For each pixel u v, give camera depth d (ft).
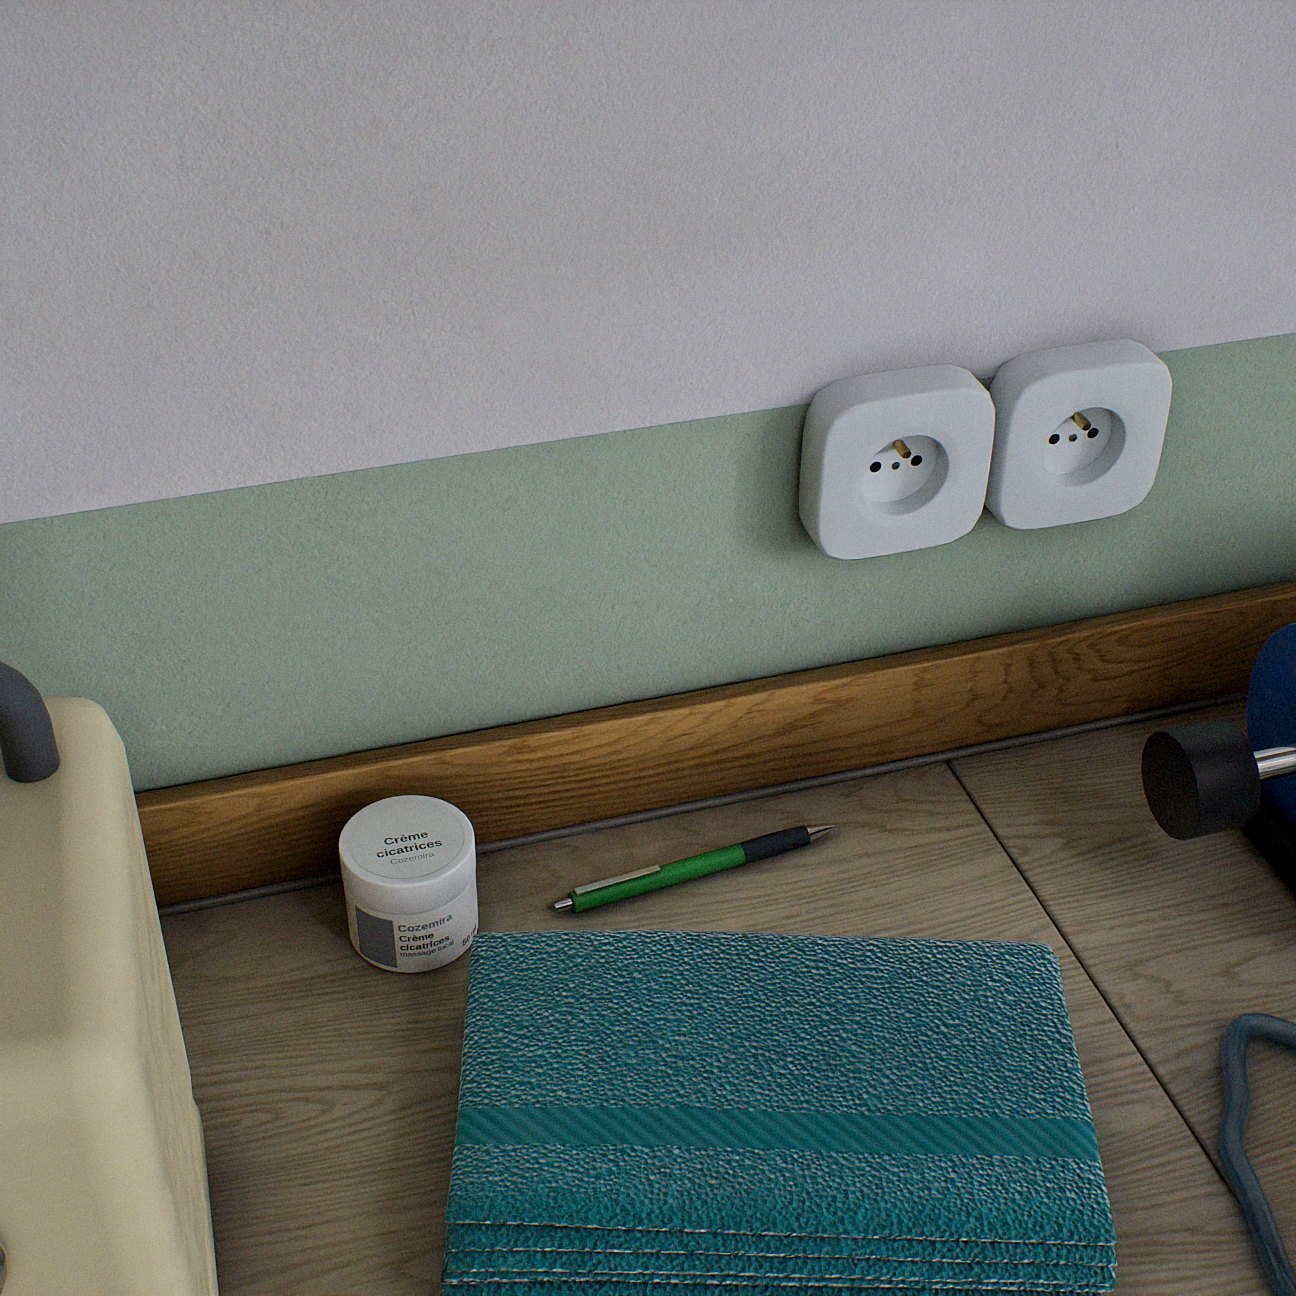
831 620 2.892
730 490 2.696
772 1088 2.289
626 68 2.289
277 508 2.494
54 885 1.734
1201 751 2.629
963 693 3.000
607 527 2.669
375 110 2.227
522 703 2.806
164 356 2.325
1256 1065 2.557
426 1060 2.553
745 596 2.815
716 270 2.486
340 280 2.337
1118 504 2.832
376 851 2.627
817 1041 2.345
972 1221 2.146
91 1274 1.705
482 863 2.859
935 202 2.524
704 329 2.532
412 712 2.755
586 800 2.893
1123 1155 2.436
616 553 2.700
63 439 2.348
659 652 2.827
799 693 2.896
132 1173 1.658
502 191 2.333
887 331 2.620
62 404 2.321
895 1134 2.237
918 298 2.604
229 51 2.136
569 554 2.677
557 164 2.334
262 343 2.354
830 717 2.944
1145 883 2.838
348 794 2.748
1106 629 3.017
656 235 2.430
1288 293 2.791
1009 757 3.068
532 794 2.853
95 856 1.780
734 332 2.548
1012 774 3.034
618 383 2.541
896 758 3.039
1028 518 2.796
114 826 1.838
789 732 2.937
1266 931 2.759
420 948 2.649
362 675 2.690
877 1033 2.356
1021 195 2.558
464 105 2.255
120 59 2.105
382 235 2.320
